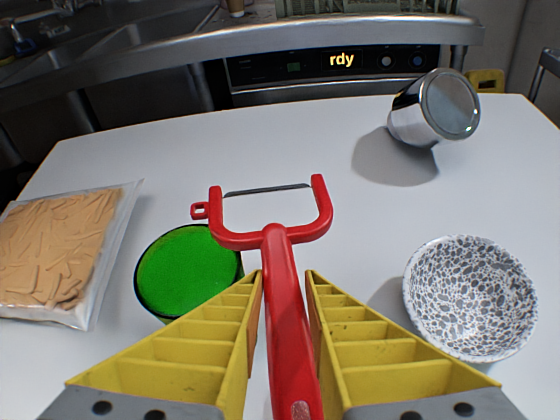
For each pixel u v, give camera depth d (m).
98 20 1.176
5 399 0.299
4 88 0.769
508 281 0.313
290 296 0.164
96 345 0.351
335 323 0.107
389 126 0.556
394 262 0.396
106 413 0.054
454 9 0.715
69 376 0.320
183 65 0.830
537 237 0.388
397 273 0.384
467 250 0.343
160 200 0.528
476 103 0.425
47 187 0.607
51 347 0.348
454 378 0.075
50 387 0.310
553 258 0.360
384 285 0.375
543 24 1.070
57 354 0.341
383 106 0.667
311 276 0.166
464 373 0.071
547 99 1.143
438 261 0.352
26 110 0.883
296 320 0.161
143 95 0.888
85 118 0.947
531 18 1.130
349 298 0.133
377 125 0.616
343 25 0.704
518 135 0.558
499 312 0.311
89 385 0.067
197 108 0.930
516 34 1.249
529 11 1.132
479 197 0.455
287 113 0.681
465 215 0.434
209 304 0.126
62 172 0.639
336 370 0.076
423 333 0.269
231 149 0.608
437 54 0.790
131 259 0.444
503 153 0.522
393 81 0.858
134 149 0.657
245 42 0.735
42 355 0.340
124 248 0.461
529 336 0.245
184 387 0.077
